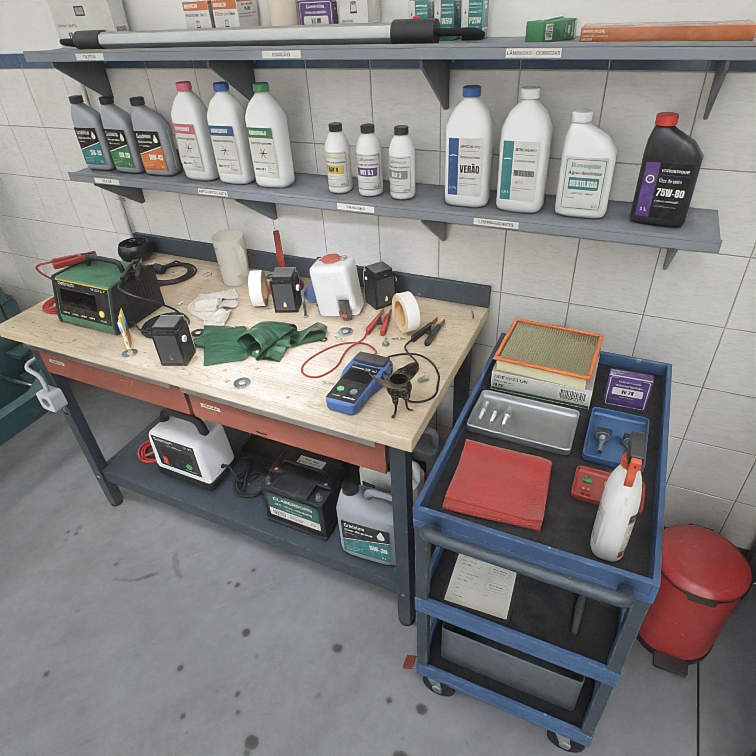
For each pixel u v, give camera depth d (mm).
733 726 1523
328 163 1488
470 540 1087
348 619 1843
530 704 1416
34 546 2154
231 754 1535
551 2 1209
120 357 1573
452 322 1632
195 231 2055
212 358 1523
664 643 1640
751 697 1580
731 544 1569
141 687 1696
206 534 2159
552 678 1343
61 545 2151
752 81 1139
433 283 1721
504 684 1460
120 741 1575
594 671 1158
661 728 1529
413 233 1674
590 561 987
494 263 1617
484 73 1346
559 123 1338
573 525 1094
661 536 1021
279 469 1869
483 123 1264
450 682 1462
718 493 1730
